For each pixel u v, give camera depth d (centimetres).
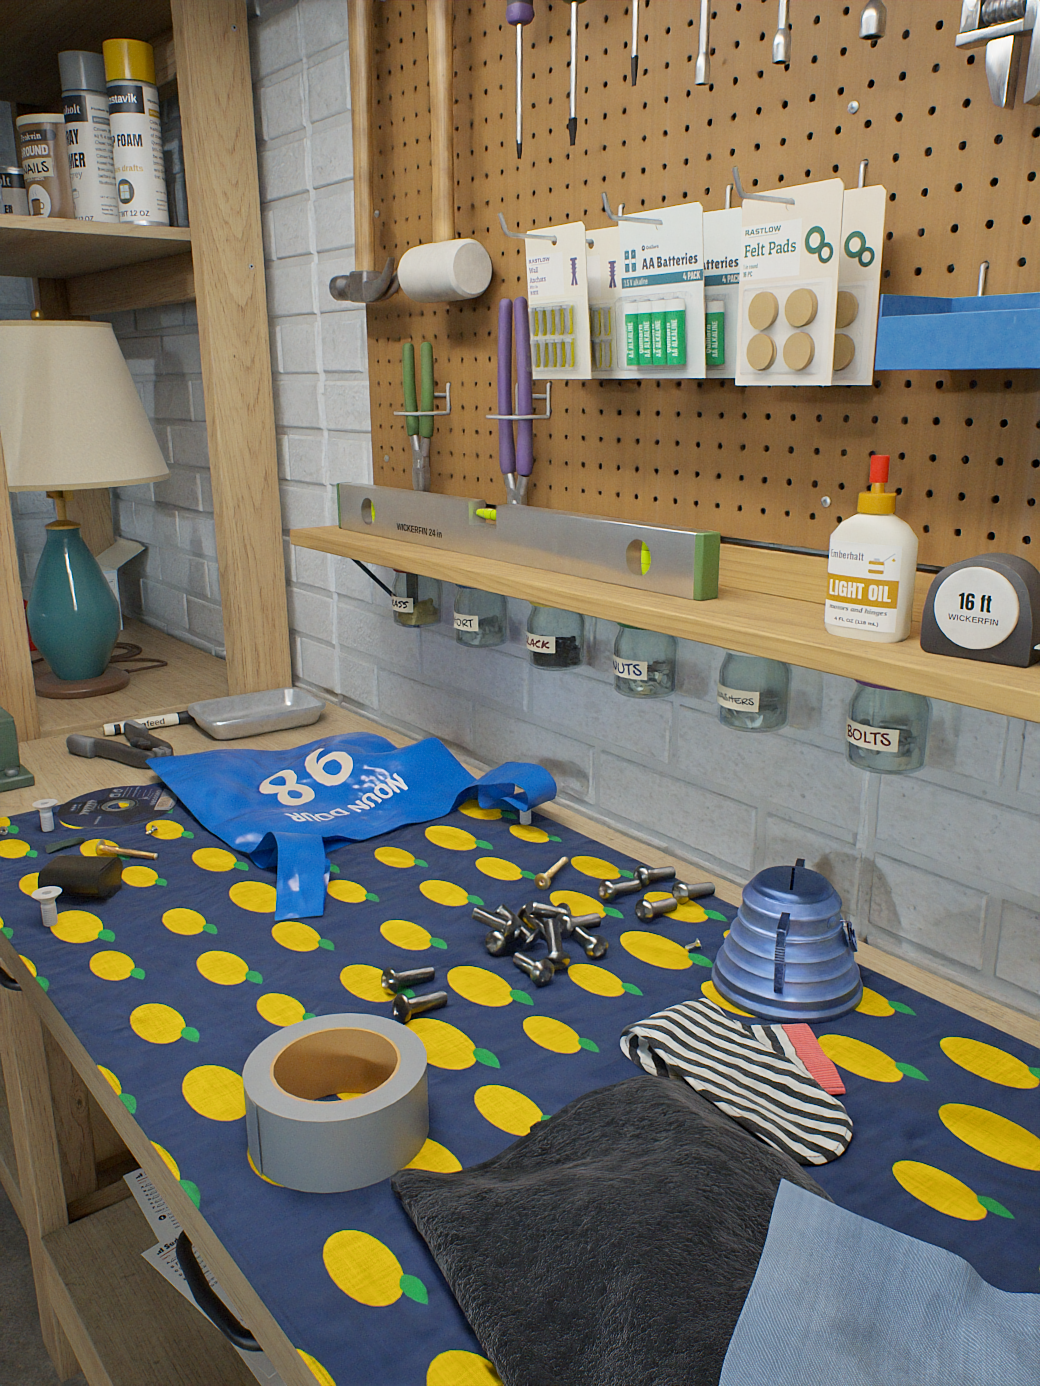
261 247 154.7
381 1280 58.7
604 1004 84.1
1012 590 69.9
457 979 87.7
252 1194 64.9
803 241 76.4
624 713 115.4
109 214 155.7
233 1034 80.6
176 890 103.3
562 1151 65.7
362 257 126.5
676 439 99.6
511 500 114.9
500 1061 77.2
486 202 114.8
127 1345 132.9
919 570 83.8
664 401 99.9
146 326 198.7
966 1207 63.5
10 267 188.0
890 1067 76.2
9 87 188.9
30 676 147.9
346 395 148.4
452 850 111.5
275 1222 62.7
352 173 137.9
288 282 155.3
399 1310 56.8
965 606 72.0
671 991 85.8
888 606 77.0
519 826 117.3
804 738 97.8
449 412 125.8
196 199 148.6
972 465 78.0
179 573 207.1
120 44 144.5
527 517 108.4
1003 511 76.8
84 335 155.9
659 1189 59.0
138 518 219.1
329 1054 72.9
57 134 160.0
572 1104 68.8
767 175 87.2
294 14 141.9
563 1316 53.7
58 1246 148.1
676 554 93.5
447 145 111.9
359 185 124.5
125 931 95.8
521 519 109.2
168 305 189.3
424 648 143.9
